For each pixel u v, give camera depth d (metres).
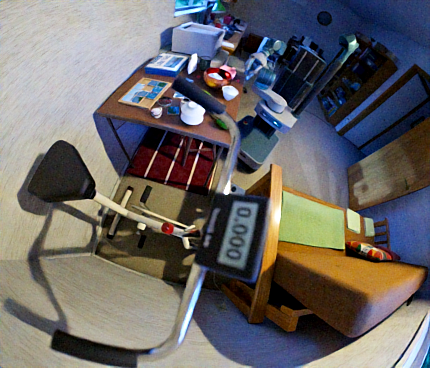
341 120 2.305
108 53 0.482
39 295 0.202
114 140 0.915
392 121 1.569
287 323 0.397
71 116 0.463
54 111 0.357
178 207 1.225
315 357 0.243
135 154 1.288
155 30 0.707
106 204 0.524
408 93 0.967
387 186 1.173
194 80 0.814
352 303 0.234
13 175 0.241
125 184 1.179
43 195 0.255
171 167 1.325
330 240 0.964
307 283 0.424
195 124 0.648
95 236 0.924
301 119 2.166
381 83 1.249
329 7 1.343
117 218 1.028
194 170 1.367
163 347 0.133
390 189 1.117
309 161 1.819
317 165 1.841
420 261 0.586
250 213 0.181
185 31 0.740
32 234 0.349
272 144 1.387
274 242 0.686
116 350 0.100
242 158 1.335
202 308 0.661
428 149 0.629
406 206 0.943
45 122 0.333
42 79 0.235
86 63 0.394
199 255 0.178
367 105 1.653
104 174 0.913
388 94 1.202
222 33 0.867
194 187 1.309
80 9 0.182
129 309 0.431
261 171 1.548
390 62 0.874
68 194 0.282
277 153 1.705
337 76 2.167
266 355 0.295
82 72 0.403
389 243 0.972
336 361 0.192
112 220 1.051
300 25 2.077
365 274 0.382
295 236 0.905
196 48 0.871
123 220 1.076
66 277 0.405
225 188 0.240
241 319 0.587
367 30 1.171
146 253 1.036
